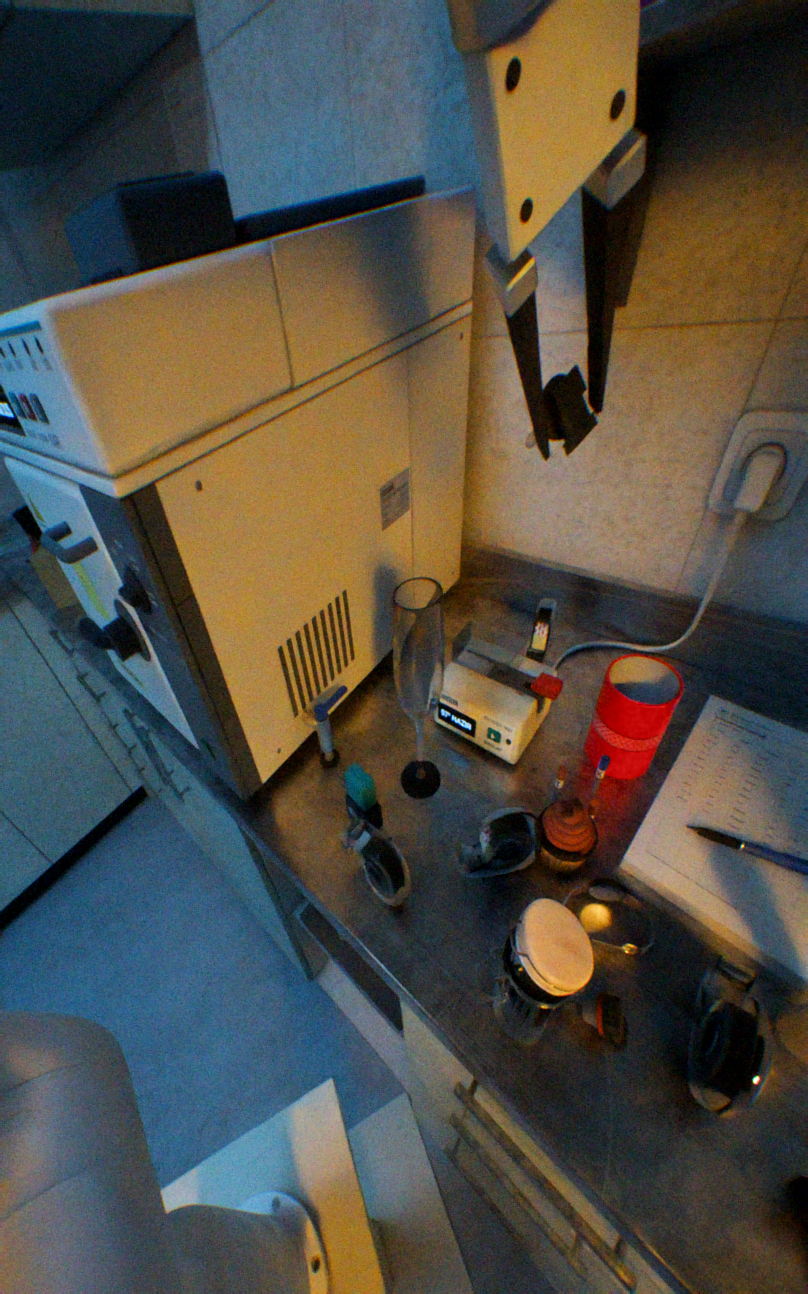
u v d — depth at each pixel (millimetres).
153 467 343
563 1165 330
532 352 239
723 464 484
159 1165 1152
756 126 371
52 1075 186
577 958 293
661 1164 313
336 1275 359
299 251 372
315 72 582
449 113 507
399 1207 1014
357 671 652
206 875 1676
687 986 376
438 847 498
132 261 303
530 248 516
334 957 923
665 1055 350
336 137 603
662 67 365
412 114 532
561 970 285
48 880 1770
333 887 490
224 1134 1169
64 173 1067
